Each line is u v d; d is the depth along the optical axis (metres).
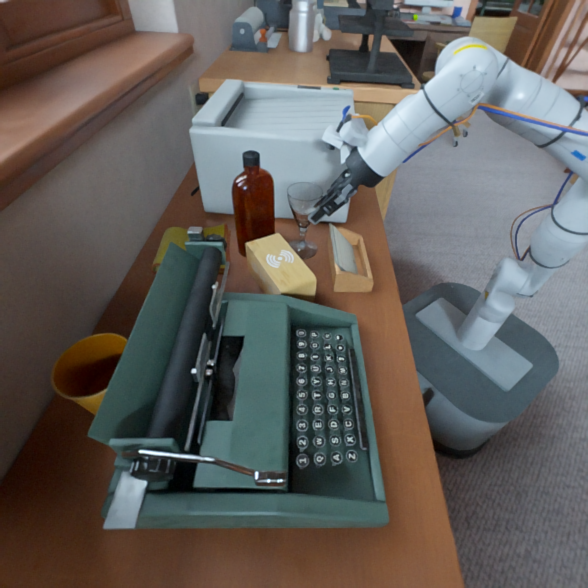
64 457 0.429
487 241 1.994
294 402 0.470
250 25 1.257
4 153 0.361
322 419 0.455
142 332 0.413
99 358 0.486
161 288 0.468
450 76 0.431
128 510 0.323
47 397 0.481
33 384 0.454
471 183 2.495
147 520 0.337
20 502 0.393
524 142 3.096
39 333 0.459
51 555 0.361
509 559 0.942
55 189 0.473
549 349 1.094
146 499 0.332
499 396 0.969
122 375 0.369
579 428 1.216
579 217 0.627
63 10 0.644
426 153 2.837
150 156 0.751
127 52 0.695
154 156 0.770
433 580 0.359
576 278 1.793
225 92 0.818
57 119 0.432
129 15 0.829
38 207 0.445
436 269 1.798
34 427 0.460
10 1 0.532
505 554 0.950
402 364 0.546
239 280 0.667
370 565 0.366
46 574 0.350
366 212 0.859
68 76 0.563
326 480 0.403
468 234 2.037
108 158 0.594
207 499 0.332
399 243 1.945
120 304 0.611
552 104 0.448
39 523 0.380
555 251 0.689
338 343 0.538
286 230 0.791
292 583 0.353
